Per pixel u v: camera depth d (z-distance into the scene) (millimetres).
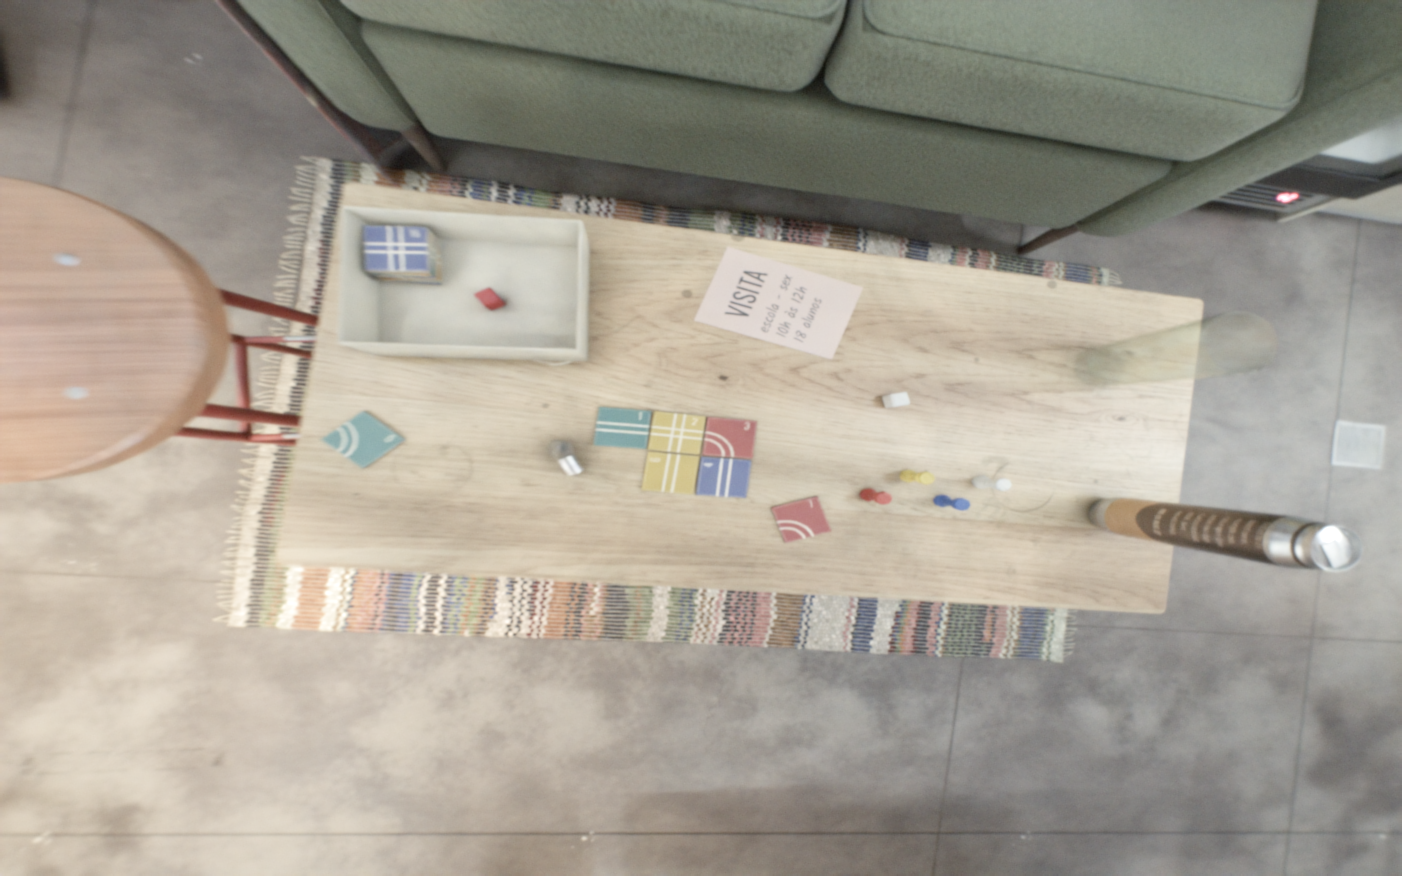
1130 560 398
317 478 329
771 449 365
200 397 302
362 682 730
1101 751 866
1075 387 394
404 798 734
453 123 587
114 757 691
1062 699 859
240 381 551
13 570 680
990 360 386
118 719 693
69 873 683
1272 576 911
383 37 469
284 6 426
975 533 382
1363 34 417
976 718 840
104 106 701
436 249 324
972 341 384
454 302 338
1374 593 936
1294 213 895
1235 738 897
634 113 541
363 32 468
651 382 355
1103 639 870
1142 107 448
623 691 773
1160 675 882
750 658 797
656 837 776
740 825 791
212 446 711
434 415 338
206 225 714
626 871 770
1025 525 387
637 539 353
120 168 702
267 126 725
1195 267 901
